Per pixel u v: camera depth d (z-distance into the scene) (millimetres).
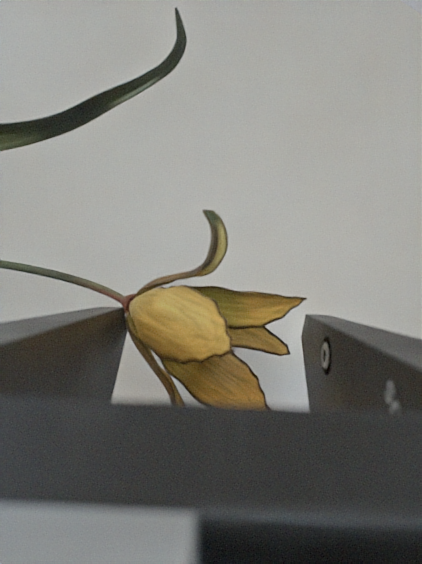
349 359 83
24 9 270
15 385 65
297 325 198
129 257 219
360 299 197
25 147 244
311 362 119
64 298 218
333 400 94
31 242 229
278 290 204
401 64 224
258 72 235
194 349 102
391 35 229
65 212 230
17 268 148
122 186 229
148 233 220
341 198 211
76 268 221
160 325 112
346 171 214
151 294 123
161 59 246
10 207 236
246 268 209
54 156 240
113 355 122
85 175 234
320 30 236
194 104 236
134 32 254
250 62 237
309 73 230
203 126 232
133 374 203
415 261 198
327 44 233
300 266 205
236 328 138
